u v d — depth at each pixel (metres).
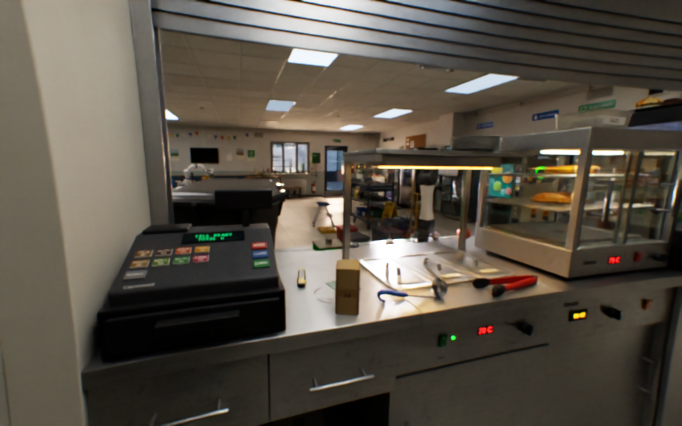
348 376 0.753
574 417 1.143
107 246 0.670
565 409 1.121
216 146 10.807
